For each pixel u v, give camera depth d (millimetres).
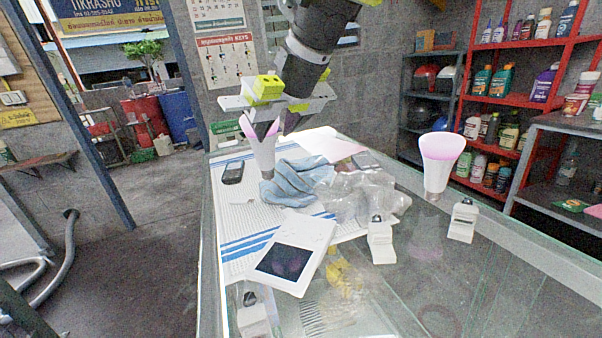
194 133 4309
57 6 3753
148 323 1361
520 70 1750
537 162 1791
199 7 1701
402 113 2602
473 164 1988
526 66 1712
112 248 2005
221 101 292
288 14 303
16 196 1808
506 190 1879
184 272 1670
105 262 1862
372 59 2255
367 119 2495
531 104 1486
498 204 1898
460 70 1940
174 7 1664
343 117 2402
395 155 2778
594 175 1523
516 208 1831
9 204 1779
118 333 1330
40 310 1534
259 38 1901
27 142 1709
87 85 12858
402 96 2468
